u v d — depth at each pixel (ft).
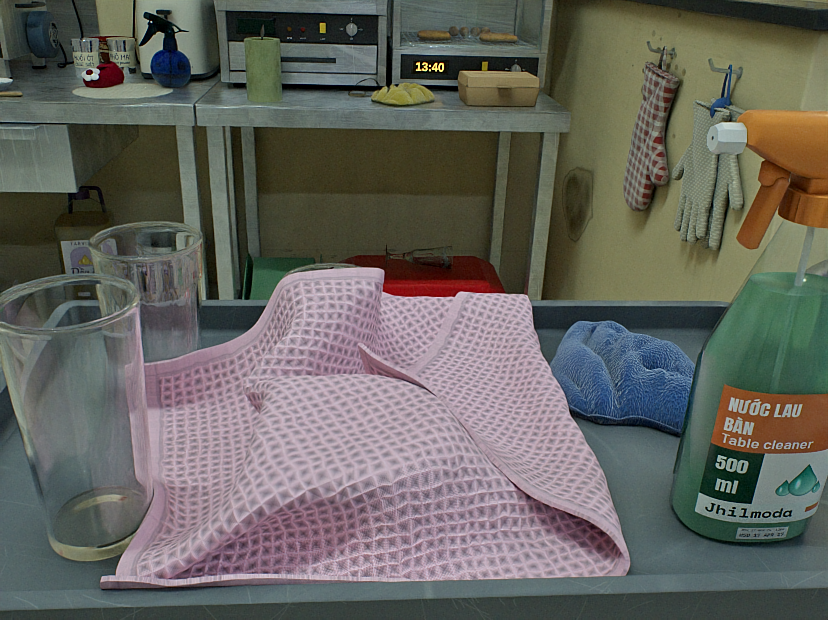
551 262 7.251
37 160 5.314
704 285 4.102
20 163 5.314
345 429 1.483
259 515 1.324
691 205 4.062
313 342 1.775
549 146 5.607
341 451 1.408
